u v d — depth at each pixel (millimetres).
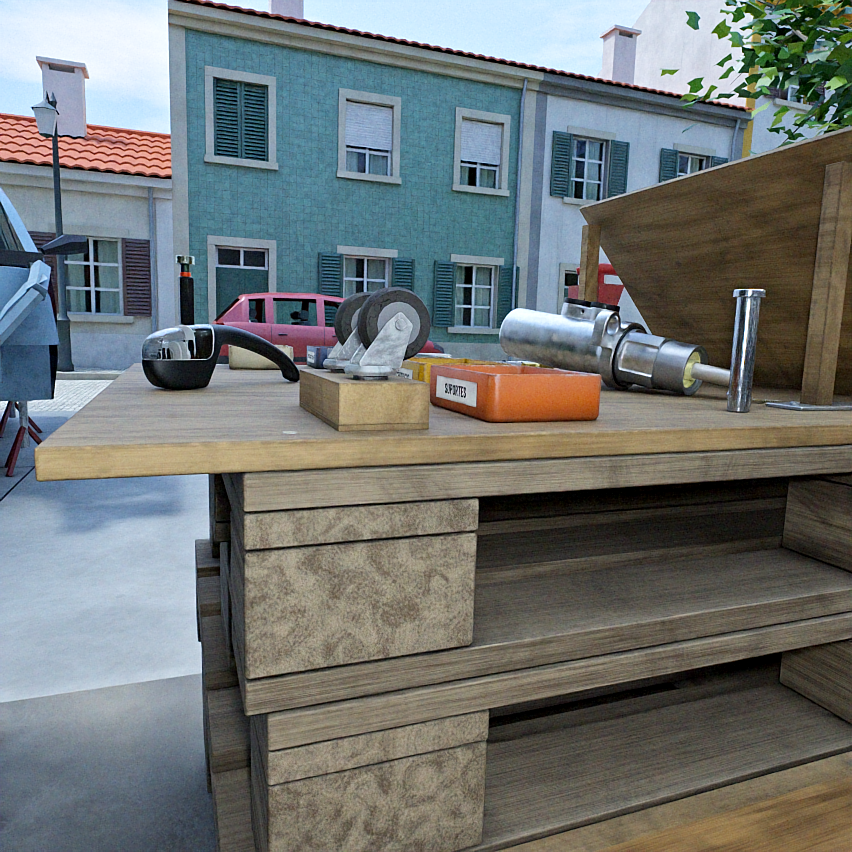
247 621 369
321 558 378
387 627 399
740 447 487
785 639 521
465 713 426
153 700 1399
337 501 377
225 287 12629
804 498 624
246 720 615
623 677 467
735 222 778
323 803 396
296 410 501
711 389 854
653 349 738
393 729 408
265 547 366
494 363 662
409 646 407
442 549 405
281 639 376
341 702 395
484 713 429
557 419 478
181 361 622
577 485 434
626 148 15148
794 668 652
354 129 13040
